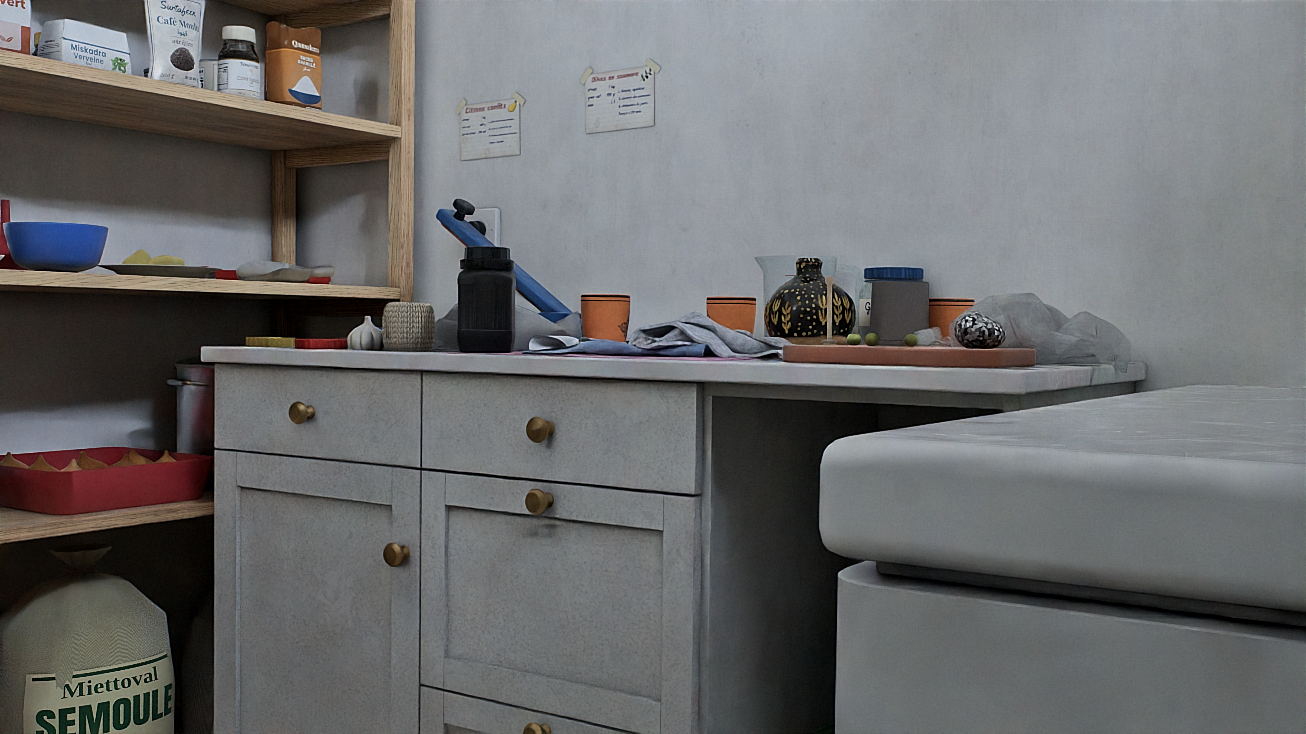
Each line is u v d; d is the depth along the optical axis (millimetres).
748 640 1650
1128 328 1779
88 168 2320
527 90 2364
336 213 2652
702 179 2158
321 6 2567
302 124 2301
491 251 1746
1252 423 708
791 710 1759
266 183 2656
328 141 2511
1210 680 492
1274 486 480
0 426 2198
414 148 2525
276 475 1969
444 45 2475
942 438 582
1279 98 1668
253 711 2023
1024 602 537
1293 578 475
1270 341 1680
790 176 2066
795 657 1764
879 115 1978
